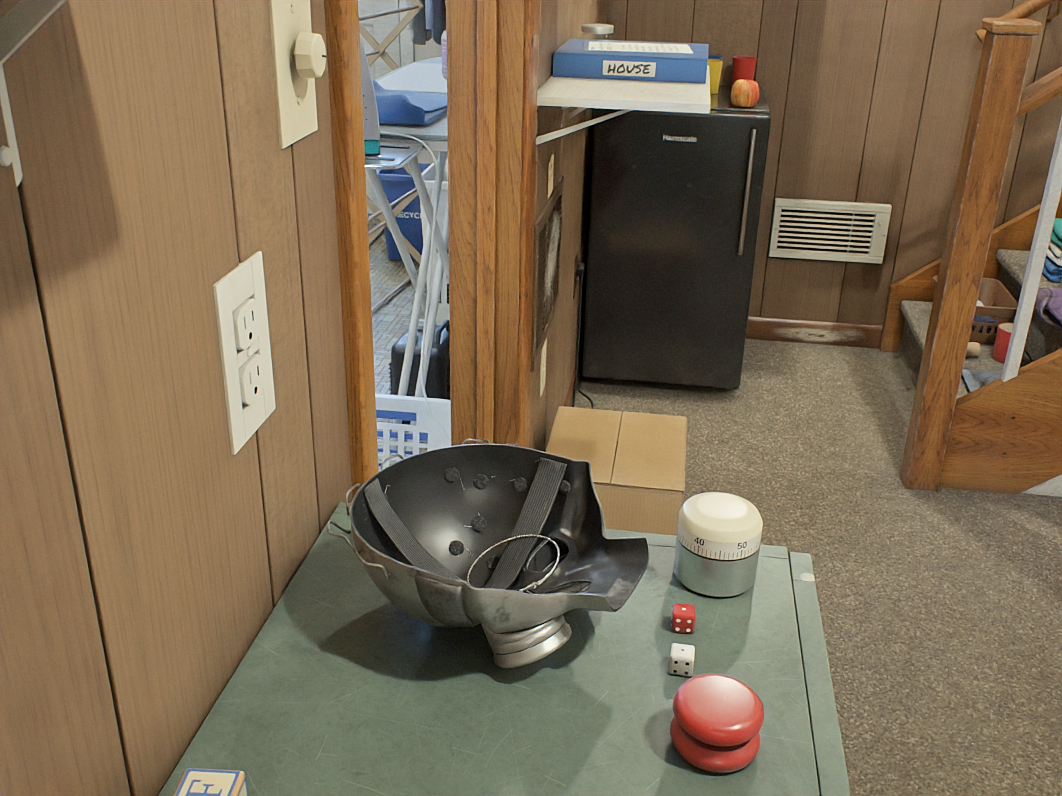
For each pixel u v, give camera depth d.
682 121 2.773
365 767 0.614
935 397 2.522
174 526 0.591
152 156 0.532
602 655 0.711
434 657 0.705
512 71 1.707
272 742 0.631
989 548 2.391
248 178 0.652
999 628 2.121
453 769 0.614
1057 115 3.117
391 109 2.147
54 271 0.456
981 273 2.383
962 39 3.071
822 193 3.316
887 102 3.175
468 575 0.747
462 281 1.872
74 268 0.471
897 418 3.004
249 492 0.696
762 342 3.519
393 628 0.733
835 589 2.232
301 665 0.695
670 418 2.393
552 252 2.235
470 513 0.805
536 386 2.209
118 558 0.532
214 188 0.606
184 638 0.616
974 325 3.096
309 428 0.804
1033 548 2.395
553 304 2.349
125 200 0.510
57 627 0.482
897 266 3.375
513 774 0.611
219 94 0.602
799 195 3.330
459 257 1.854
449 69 1.726
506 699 0.669
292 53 0.701
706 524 0.756
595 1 2.796
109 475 0.516
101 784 0.534
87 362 0.488
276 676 0.685
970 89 3.124
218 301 0.619
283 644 0.715
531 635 0.669
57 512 0.474
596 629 0.737
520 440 1.993
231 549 0.674
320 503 0.846
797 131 3.250
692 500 0.784
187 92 0.564
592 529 0.763
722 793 0.601
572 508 0.779
